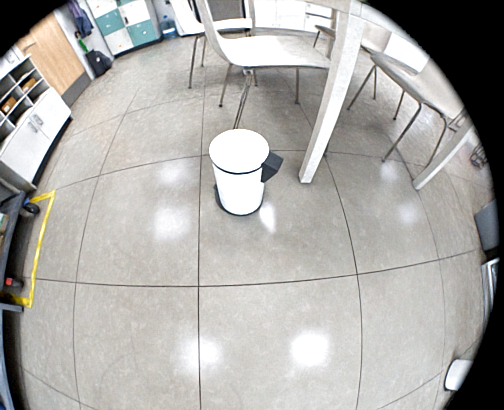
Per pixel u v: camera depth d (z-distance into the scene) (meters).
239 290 0.654
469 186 0.587
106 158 0.983
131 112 1.128
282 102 0.960
